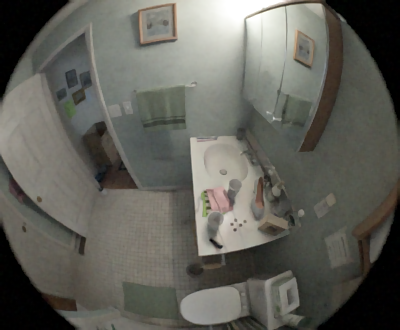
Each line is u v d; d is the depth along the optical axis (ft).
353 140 0.648
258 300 1.334
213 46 2.101
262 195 2.256
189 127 3.656
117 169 6.716
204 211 2.237
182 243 4.097
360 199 0.505
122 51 1.885
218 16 1.500
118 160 7.260
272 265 2.170
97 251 3.385
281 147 2.268
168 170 4.883
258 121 3.096
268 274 1.878
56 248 2.000
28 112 1.078
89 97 5.205
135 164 4.517
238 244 1.778
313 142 1.290
